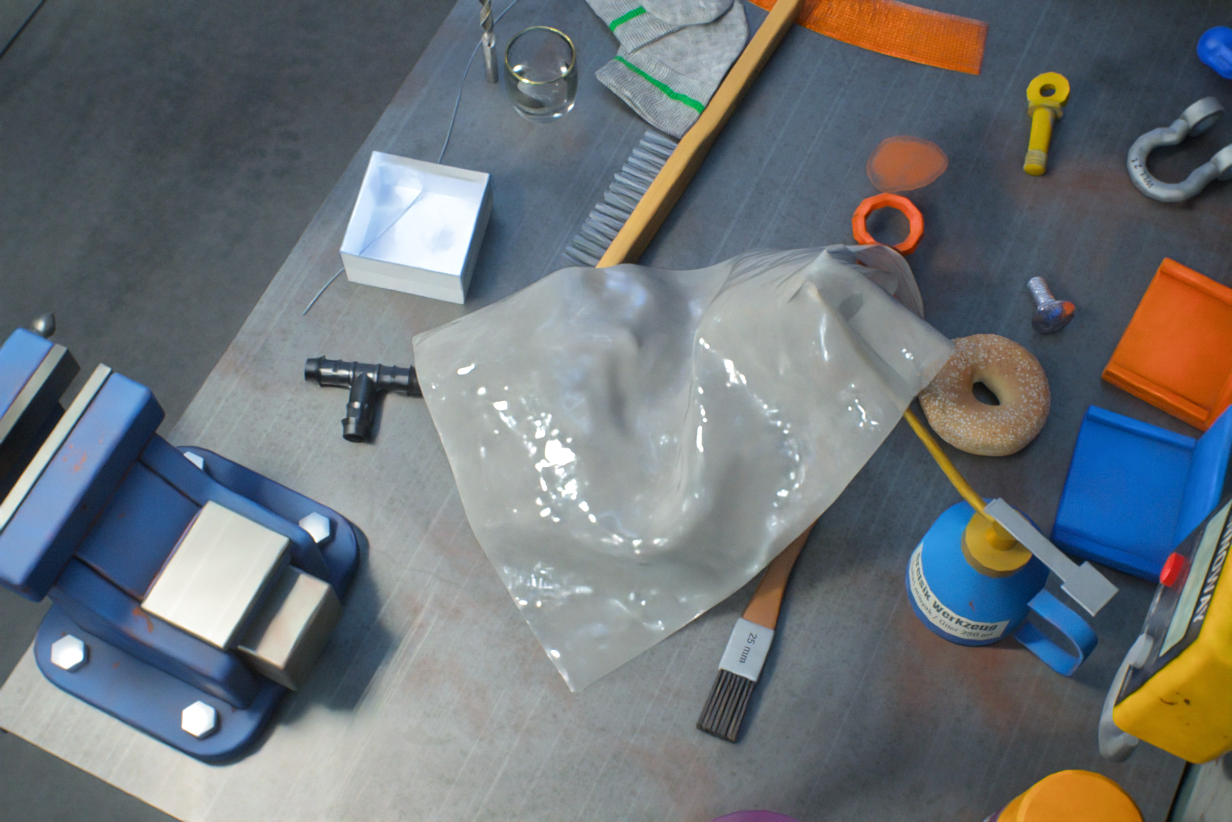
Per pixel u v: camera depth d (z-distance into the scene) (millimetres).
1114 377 1065
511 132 1143
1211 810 778
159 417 893
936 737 978
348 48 2207
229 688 911
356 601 1003
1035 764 973
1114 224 1125
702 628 1002
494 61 1135
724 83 1137
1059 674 996
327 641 992
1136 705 730
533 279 1096
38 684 977
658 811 956
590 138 1142
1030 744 978
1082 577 892
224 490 929
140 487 890
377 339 1075
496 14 1183
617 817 954
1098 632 1007
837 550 1024
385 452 1043
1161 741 748
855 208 1125
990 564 927
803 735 977
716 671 991
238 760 962
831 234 1116
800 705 984
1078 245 1118
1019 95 1166
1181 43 1189
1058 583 1019
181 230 2087
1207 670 658
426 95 1153
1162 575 758
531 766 965
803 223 1119
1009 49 1182
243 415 1051
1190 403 1054
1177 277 1097
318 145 2143
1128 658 872
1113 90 1170
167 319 2035
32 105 2157
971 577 945
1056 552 901
